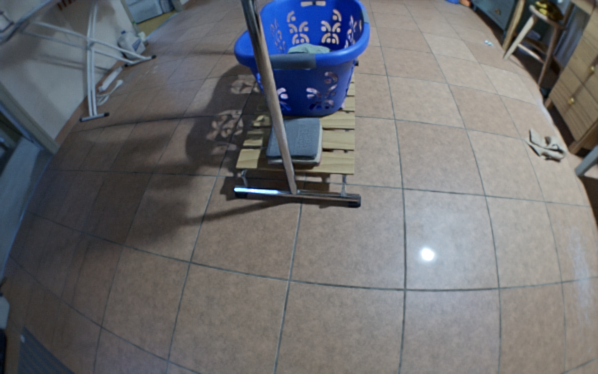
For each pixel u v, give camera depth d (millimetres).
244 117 1023
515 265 586
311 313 618
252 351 578
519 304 523
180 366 560
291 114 790
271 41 805
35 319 620
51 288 699
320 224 745
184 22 1960
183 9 2279
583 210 609
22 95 827
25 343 548
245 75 1200
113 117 1229
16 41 644
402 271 644
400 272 644
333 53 532
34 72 870
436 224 698
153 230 795
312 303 632
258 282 676
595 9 334
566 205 640
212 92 1160
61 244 809
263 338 595
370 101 996
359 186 795
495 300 550
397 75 1083
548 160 753
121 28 1530
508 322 507
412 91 1013
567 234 585
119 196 897
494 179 747
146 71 1472
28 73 825
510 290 552
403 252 671
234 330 611
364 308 609
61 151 1185
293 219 763
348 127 755
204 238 761
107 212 863
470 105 946
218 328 616
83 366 537
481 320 532
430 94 997
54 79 1053
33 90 904
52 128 1135
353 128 752
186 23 1924
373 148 867
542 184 704
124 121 1176
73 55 1152
